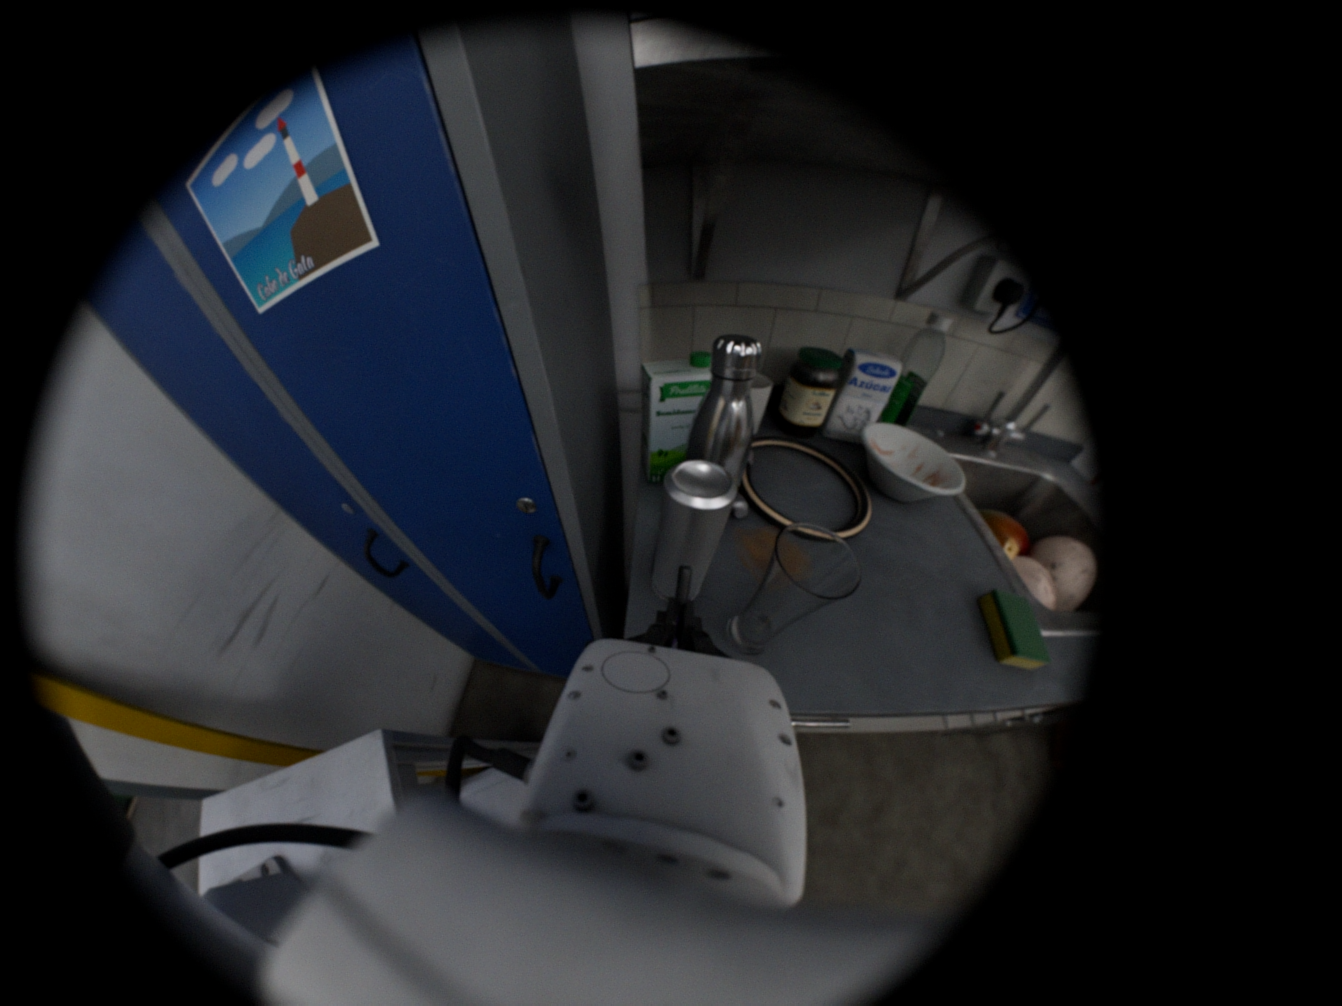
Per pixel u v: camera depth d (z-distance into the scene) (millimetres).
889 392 316
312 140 62
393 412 220
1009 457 301
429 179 86
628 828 50
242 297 133
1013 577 198
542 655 831
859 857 523
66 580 148
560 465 238
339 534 458
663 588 300
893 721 443
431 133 69
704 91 85
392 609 794
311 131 59
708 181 247
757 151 175
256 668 421
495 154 79
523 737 1026
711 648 147
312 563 547
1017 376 229
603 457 431
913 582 249
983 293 175
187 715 290
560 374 203
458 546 393
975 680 167
